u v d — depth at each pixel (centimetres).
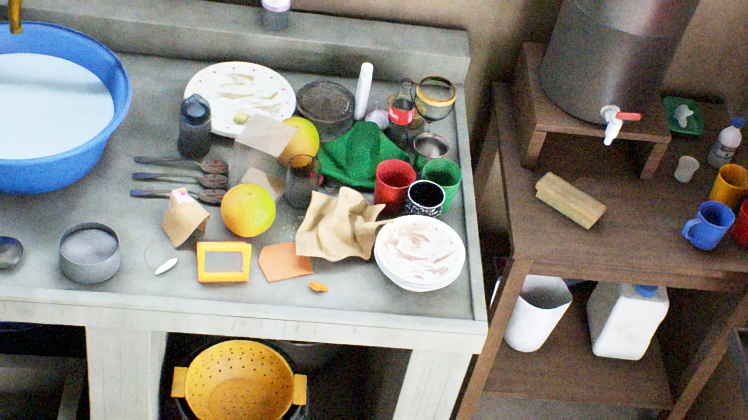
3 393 256.1
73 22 239.8
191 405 250.1
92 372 220.7
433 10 253.8
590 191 246.1
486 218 306.3
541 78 246.2
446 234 214.2
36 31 225.2
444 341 209.0
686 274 240.1
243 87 241.8
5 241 201.1
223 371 264.3
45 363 251.2
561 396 272.9
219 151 229.8
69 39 225.3
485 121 279.5
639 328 273.8
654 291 265.5
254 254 212.6
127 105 213.4
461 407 275.3
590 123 240.9
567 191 238.9
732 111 278.9
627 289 268.8
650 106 245.1
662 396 277.7
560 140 256.1
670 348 307.4
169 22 241.1
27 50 227.0
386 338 207.9
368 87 236.6
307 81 248.9
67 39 225.5
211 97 238.1
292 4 251.9
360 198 219.4
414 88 252.9
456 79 253.3
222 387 262.8
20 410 254.8
